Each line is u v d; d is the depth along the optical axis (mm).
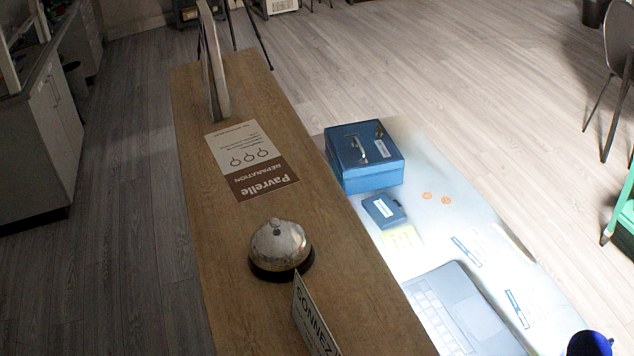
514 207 2063
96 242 2135
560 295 819
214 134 824
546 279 857
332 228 615
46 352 1611
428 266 933
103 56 4223
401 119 1380
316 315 431
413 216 1054
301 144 774
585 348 650
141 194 2407
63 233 2204
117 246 2104
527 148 2414
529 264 896
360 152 1135
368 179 1110
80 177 2594
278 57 3623
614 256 1724
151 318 1758
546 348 731
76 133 2626
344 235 603
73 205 2384
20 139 1937
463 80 3087
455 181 1135
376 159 1107
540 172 2241
